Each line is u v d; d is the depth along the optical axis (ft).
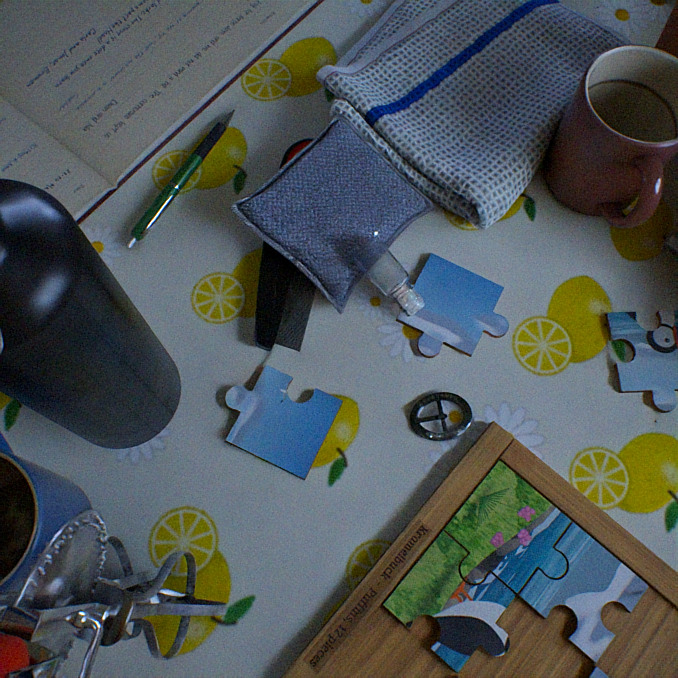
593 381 1.551
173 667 1.336
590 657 1.332
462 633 1.341
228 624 1.364
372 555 1.415
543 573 1.391
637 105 1.620
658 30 1.895
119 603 0.922
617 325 1.580
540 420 1.518
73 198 1.644
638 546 1.405
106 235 1.646
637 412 1.529
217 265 1.626
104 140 1.701
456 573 1.379
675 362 1.553
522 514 1.420
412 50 1.765
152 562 1.400
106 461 1.467
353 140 1.613
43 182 1.656
